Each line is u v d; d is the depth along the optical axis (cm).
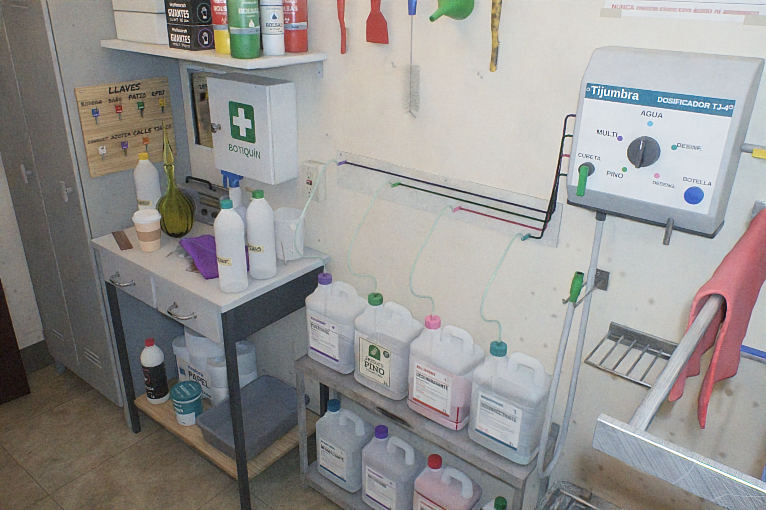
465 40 150.4
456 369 179.8
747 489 34.9
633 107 119.3
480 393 159.4
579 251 148.8
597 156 126.7
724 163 112.5
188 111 230.8
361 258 197.1
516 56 143.5
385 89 170.2
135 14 190.0
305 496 219.8
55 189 218.8
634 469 158.3
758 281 71.4
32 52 197.2
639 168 122.2
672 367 46.1
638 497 160.1
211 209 222.8
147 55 214.2
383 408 180.0
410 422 174.5
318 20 177.5
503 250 162.4
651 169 120.8
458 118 158.5
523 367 159.4
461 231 169.0
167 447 241.3
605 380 155.5
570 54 135.6
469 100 154.9
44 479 225.2
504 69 146.4
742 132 114.2
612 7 126.9
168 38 180.1
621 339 146.1
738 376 134.5
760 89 115.5
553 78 139.7
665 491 154.6
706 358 137.7
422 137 167.4
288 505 216.0
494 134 153.4
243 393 236.3
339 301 190.0
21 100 213.5
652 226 136.0
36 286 261.6
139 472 229.1
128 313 236.2
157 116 222.0
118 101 209.0
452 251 173.1
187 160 238.6
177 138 232.5
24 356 279.3
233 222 171.6
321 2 174.7
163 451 239.2
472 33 148.7
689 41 120.4
